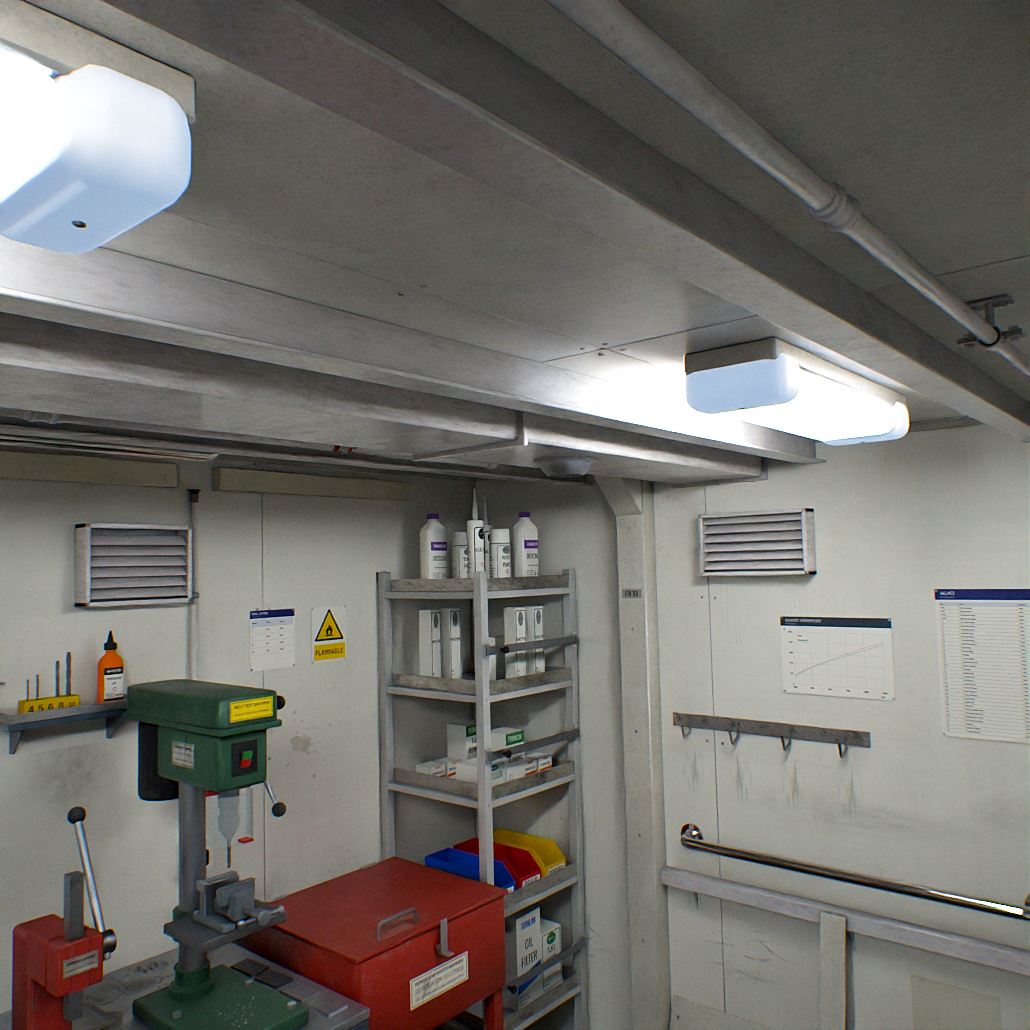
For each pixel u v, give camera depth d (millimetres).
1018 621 2075
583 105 644
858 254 990
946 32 574
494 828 3137
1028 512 2073
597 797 2850
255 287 1053
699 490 2643
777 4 541
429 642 2788
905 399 1847
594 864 2849
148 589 2225
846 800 2329
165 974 2108
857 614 2326
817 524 2404
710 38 574
